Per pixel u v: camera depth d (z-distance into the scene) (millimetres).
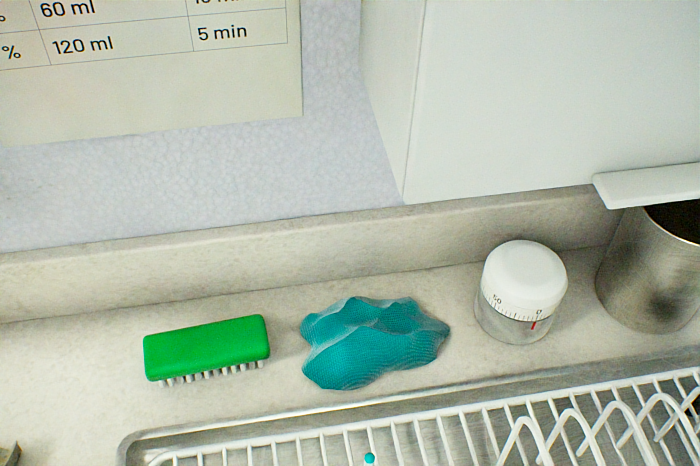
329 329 521
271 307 556
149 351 496
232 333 507
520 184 355
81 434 484
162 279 534
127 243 509
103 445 479
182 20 387
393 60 336
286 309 555
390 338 507
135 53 397
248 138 464
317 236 527
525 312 501
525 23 280
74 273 511
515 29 282
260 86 430
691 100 330
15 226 487
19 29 373
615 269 531
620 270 524
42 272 504
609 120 331
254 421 473
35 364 519
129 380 512
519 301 496
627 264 514
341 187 515
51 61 391
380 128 387
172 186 485
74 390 506
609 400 504
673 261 479
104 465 470
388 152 374
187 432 468
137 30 387
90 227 501
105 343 532
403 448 478
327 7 400
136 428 488
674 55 306
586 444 436
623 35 293
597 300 565
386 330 518
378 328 513
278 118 451
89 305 542
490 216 545
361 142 484
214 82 422
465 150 329
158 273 528
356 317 528
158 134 448
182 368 490
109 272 517
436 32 276
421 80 294
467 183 347
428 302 562
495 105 311
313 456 473
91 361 522
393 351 509
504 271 505
